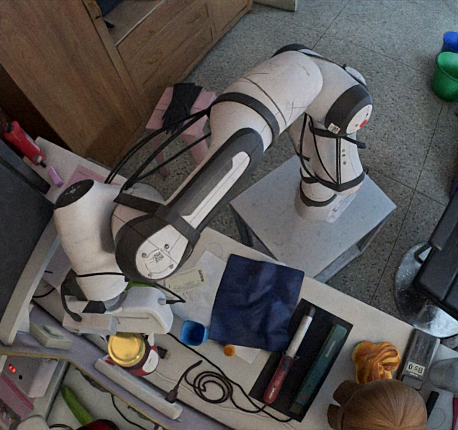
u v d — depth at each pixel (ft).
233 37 7.631
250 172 1.592
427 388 3.284
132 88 5.601
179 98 5.216
